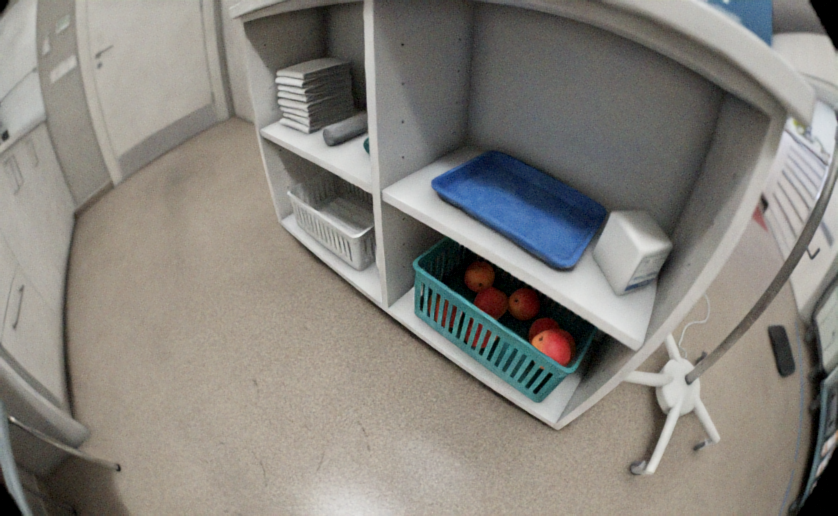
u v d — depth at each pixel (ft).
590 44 1.158
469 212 1.537
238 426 1.972
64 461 0.885
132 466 1.360
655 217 1.393
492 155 1.904
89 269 3.045
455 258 2.463
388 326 2.755
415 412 2.192
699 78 0.794
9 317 0.772
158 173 5.056
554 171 1.772
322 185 3.146
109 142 4.291
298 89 2.048
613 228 1.170
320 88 2.121
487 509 1.579
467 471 1.825
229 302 2.868
